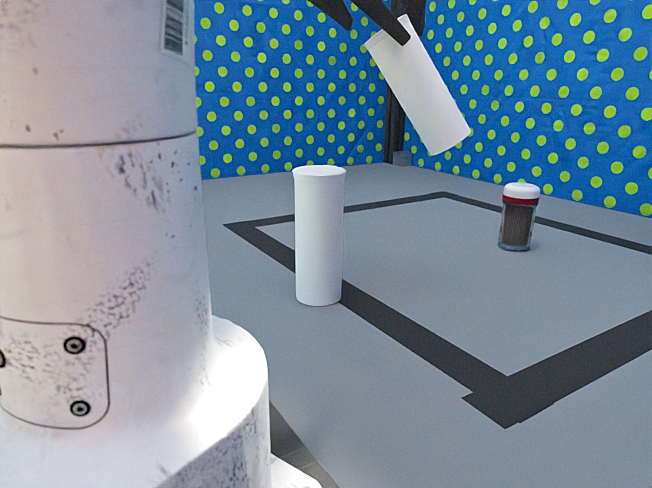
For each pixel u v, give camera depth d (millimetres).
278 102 1144
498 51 1029
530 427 318
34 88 122
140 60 135
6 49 118
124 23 129
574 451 298
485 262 611
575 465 287
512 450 298
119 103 133
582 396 350
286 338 424
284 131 1173
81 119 129
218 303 489
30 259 137
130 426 160
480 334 435
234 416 173
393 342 420
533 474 280
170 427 165
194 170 166
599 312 480
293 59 1133
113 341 151
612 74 841
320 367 382
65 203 133
